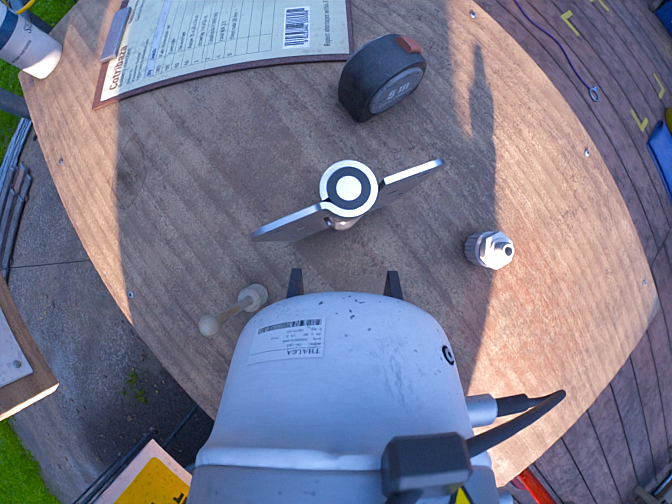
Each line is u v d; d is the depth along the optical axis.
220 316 0.160
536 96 0.237
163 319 0.254
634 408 1.079
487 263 0.214
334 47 0.233
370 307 0.080
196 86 0.242
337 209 0.108
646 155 0.995
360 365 0.064
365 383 0.061
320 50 0.234
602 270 0.246
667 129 0.925
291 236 0.181
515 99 0.238
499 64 0.236
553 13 0.962
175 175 0.247
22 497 4.089
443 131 0.242
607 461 1.100
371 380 0.061
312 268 0.250
